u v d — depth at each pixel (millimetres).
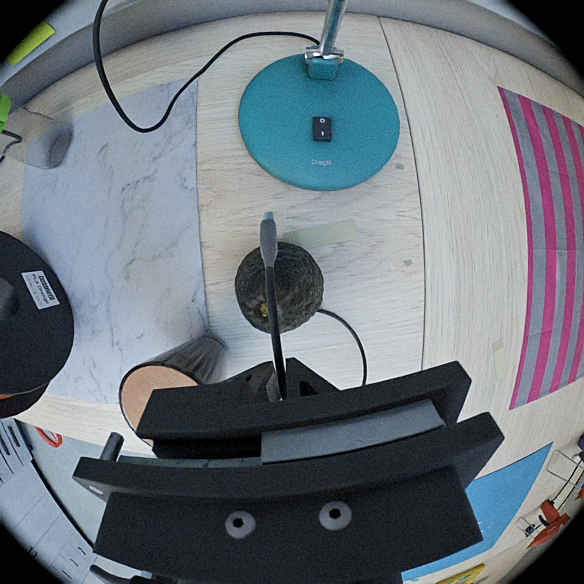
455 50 208
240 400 63
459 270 250
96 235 248
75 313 261
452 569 351
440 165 235
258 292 148
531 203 235
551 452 293
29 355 167
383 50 215
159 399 68
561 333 257
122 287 256
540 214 236
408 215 244
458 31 199
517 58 200
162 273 253
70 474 1402
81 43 173
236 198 245
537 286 249
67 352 214
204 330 260
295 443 52
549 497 320
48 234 248
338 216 246
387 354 264
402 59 216
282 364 105
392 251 249
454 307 256
